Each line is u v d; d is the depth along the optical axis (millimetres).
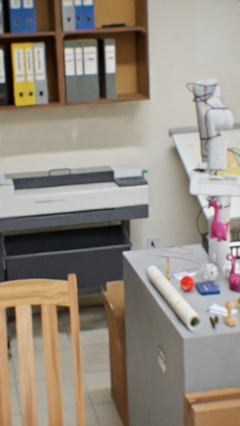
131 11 5521
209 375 2879
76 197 5155
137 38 5503
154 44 5603
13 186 5065
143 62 5376
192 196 5883
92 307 5889
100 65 5431
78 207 5171
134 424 3917
